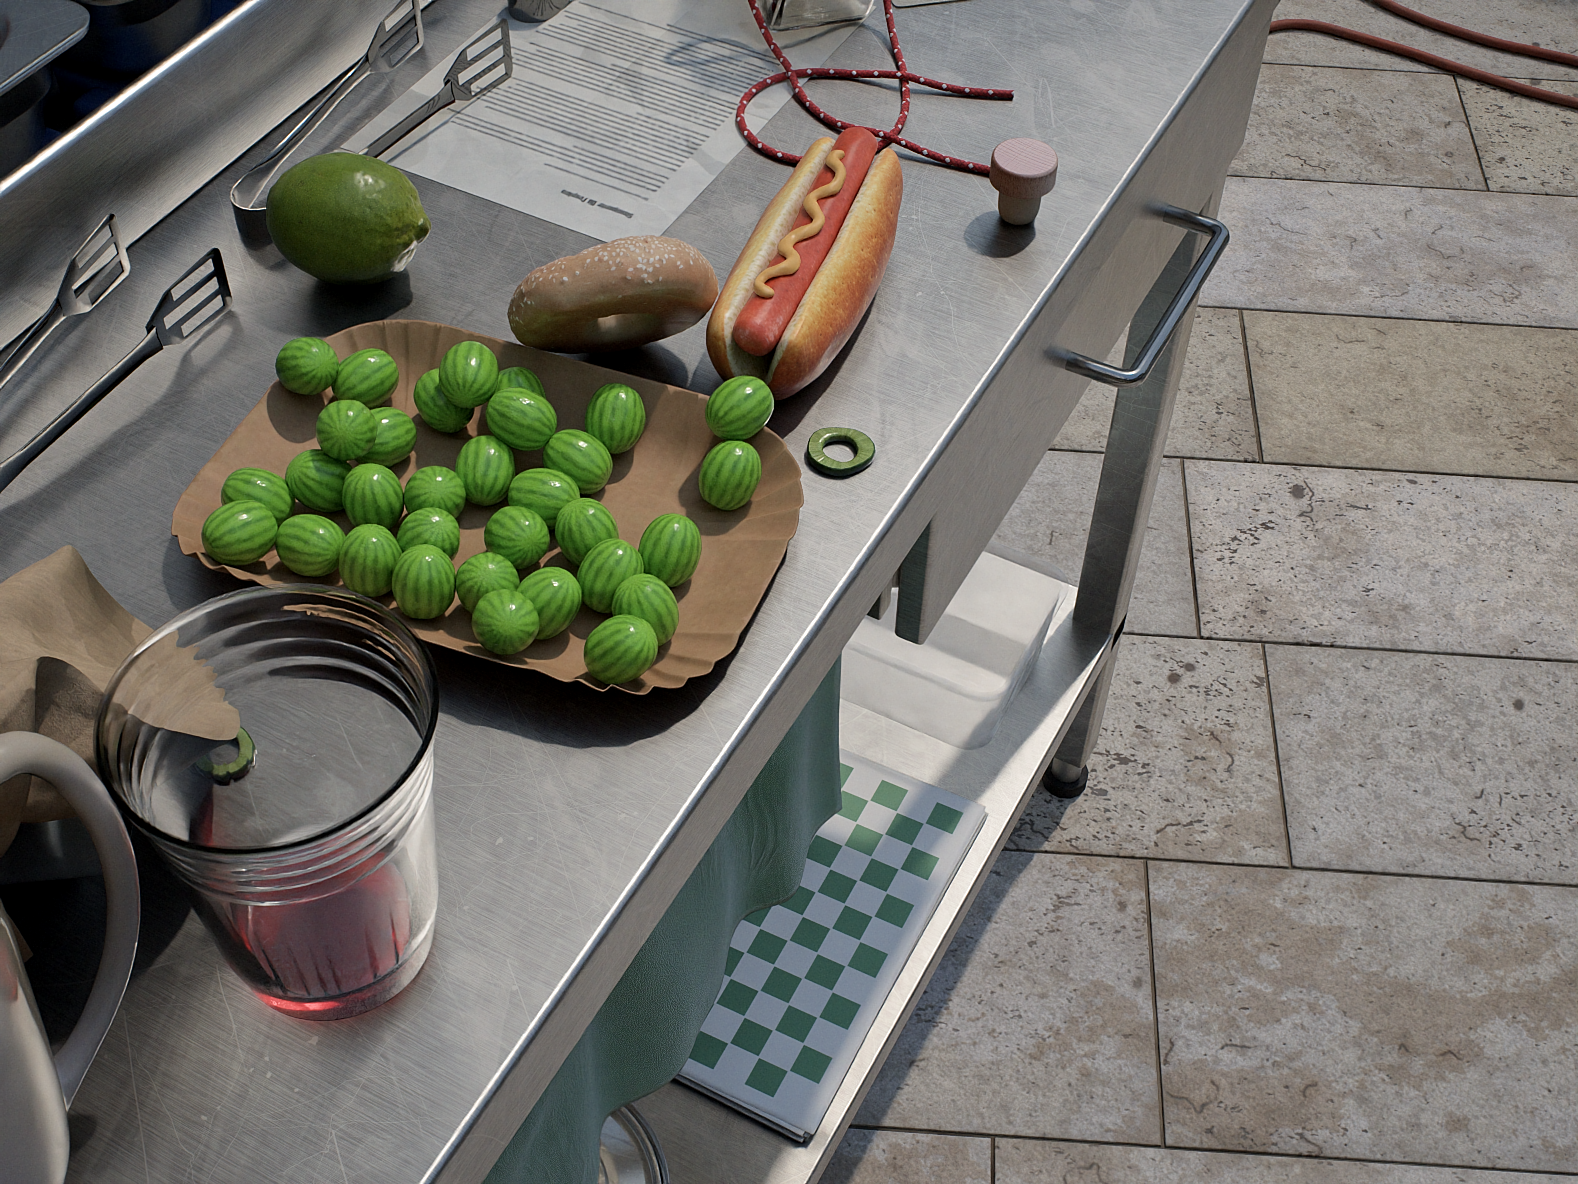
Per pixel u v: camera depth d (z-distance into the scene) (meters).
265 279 0.837
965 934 1.661
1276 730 1.816
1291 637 1.894
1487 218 2.357
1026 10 0.993
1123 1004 1.617
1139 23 0.986
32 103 0.799
